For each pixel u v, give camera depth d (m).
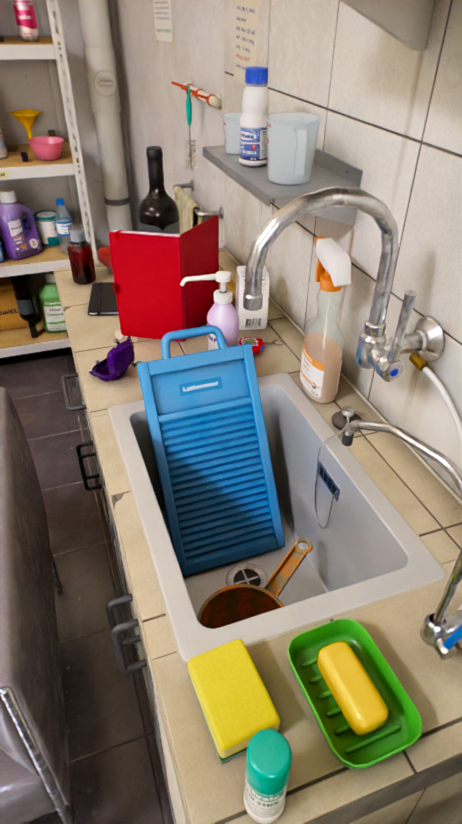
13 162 2.086
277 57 0.992
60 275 1.328
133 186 2.589
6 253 2.283
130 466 0.796
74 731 1.306
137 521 0.715
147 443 0.946
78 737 1.296
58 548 1.727
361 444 0.842
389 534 0.709
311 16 0.862
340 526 0.837
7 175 2.044
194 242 1.011
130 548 0.680
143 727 1.313
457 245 0.660
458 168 0.635
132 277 1.016
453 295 0.683
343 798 0.474
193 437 0.920
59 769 0.874
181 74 1.560
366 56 0.753
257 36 1.050
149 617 0.606
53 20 1.831
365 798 0.477
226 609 0.828
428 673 0.561
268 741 0.420
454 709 0.533
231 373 0.939
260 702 0.504
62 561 1.688
